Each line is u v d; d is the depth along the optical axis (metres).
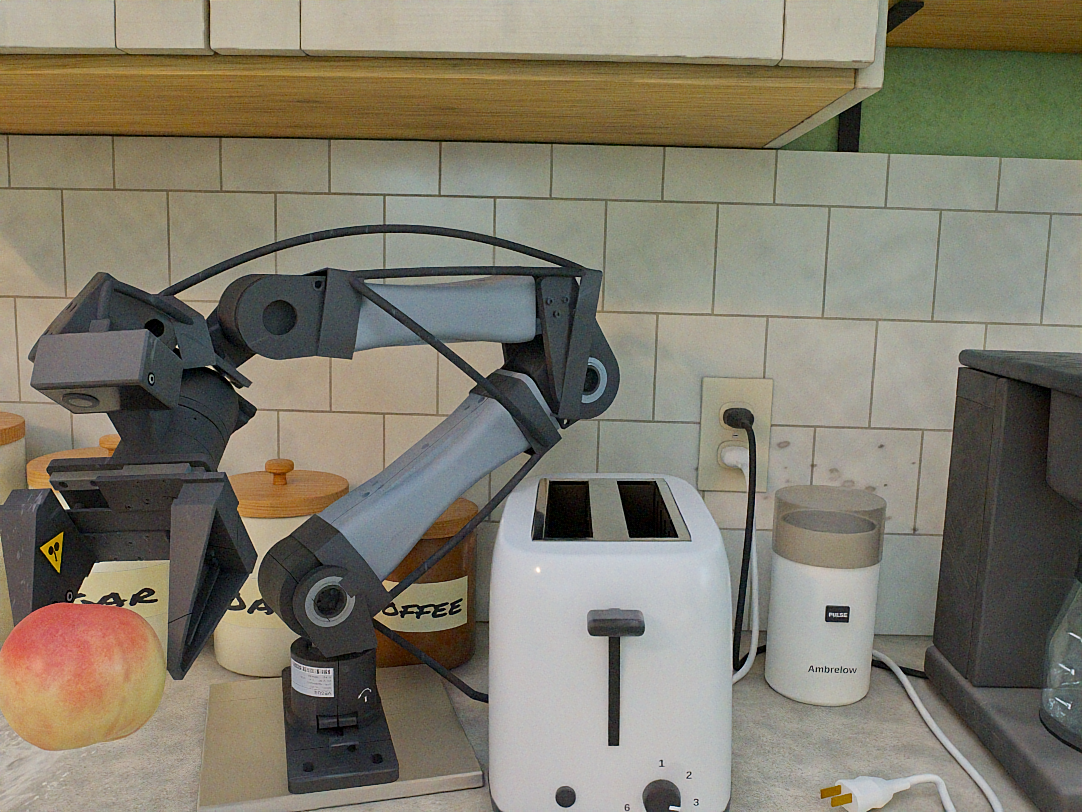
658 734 0.582
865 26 0.575
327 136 0.903
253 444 0.956
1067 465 0.651
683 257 0.918
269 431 0.954
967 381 0.795
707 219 0.912
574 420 0.779
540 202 0.914
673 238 0.916
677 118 0.742
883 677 0.866
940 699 0.822
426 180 0.914
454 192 0.915
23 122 0.841
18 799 0.630
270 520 0.809
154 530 0.572
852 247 0.912
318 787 0.631
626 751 0.584
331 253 0.926
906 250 0.911
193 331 0.610
